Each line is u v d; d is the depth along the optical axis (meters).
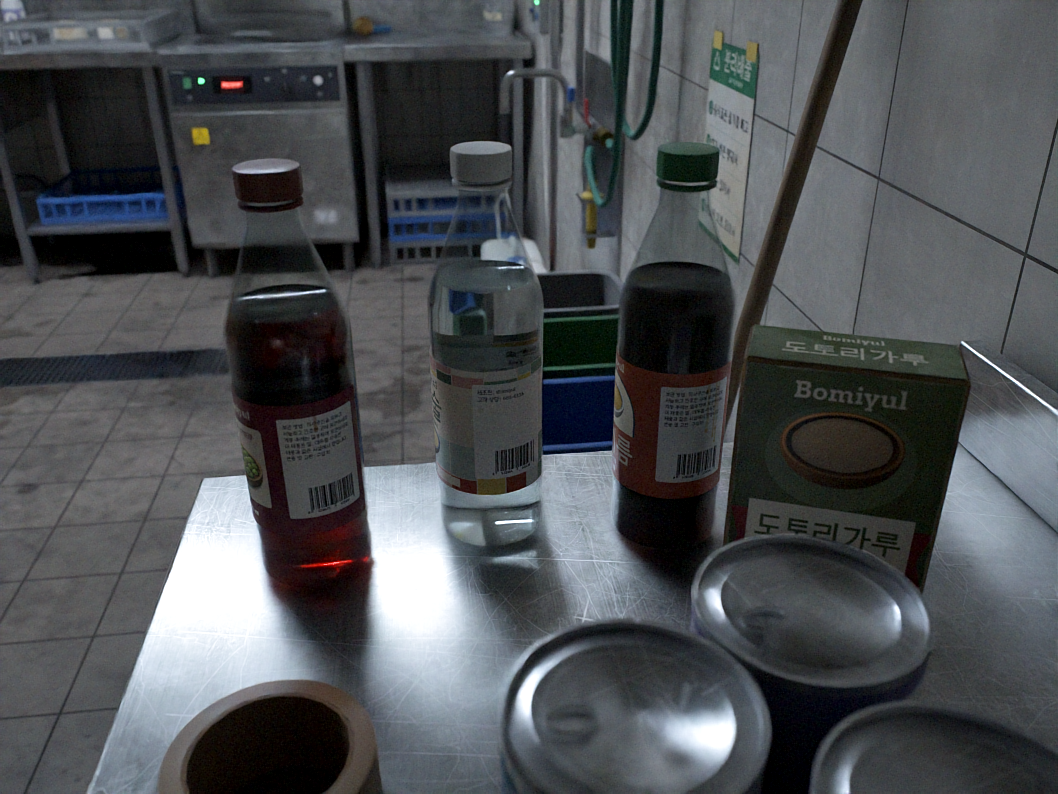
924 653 0.371
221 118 3.371
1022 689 0.512
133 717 0.498
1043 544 0.632
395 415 2.617
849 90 0.993
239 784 0.456
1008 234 0.739
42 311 3.355
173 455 2.424
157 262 3.846
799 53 1.115
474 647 0.545
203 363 2.944
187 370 2.905
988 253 0.767
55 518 2.166
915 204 0.875
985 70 0.756
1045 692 0.510
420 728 0.490
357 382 2.810
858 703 0.360
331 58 3.333
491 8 3.691
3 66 3.223
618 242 2.173
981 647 0.542
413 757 0.473
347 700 0.444
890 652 0.375
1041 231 0.700
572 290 2.148
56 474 2.343
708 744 0.335
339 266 3.786
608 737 0.338
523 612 0.573
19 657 1.751
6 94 3.462
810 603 0.405
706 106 1.480
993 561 0.616
